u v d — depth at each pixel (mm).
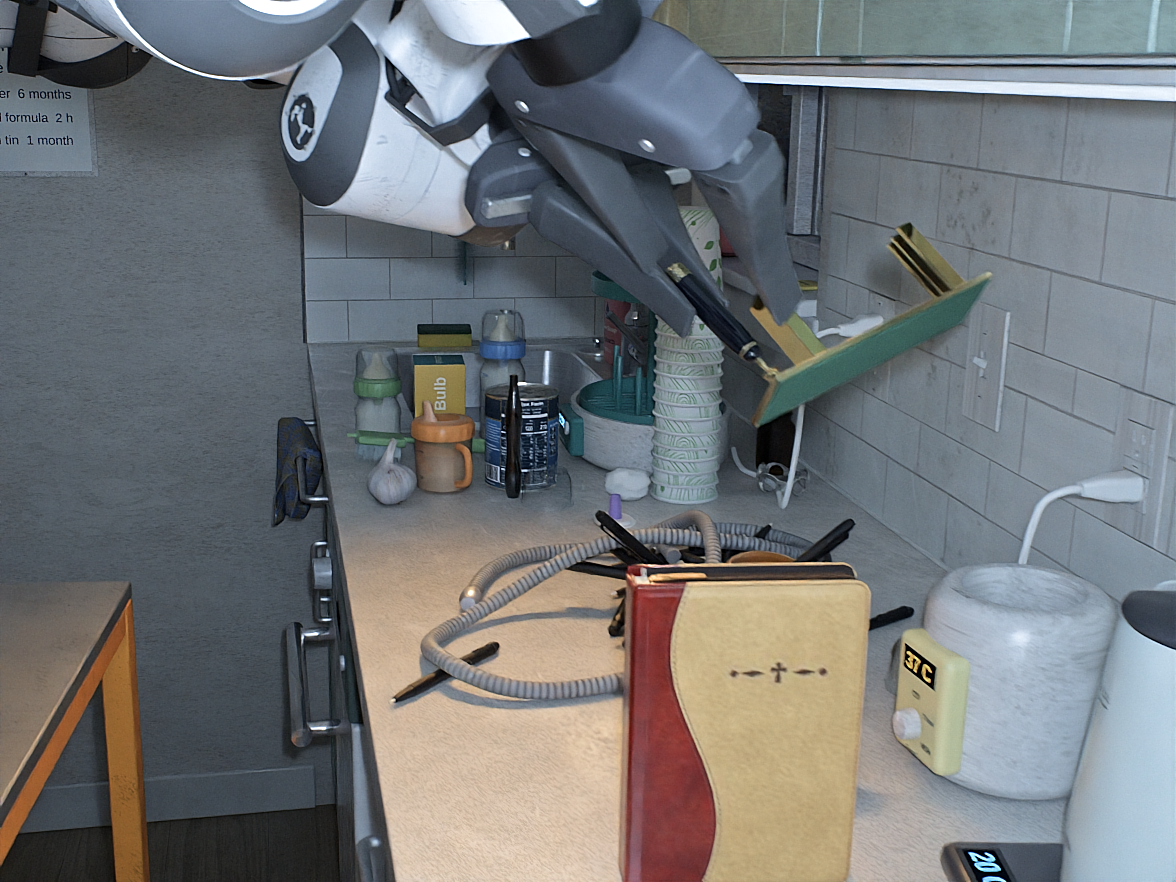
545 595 1360
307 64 843
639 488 1651
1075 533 1216
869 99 1597
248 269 2506
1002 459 1334
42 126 2374
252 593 2654
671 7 1210
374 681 1164
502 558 1417
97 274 2454
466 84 763
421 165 857
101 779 2682
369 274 2546
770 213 568
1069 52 618
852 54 844
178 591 2623
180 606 2631
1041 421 1263
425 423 1655
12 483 2512
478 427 1972
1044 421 1259
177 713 2681
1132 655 771
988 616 971
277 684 2709
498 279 2598
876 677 1190
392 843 923
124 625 1279
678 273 691
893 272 1551
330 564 1742
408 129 842
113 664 1293
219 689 2687
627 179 652
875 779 1019
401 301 2570
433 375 1804
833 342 1724
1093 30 599
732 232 574
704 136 522
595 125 558
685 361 1612
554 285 2623
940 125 1432
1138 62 608
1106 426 1165
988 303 1349
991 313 1334
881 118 1567
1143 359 1112
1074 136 1196
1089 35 602
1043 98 1241
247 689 2699
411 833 935
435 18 511
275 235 2501
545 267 2611
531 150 728
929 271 723
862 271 1632
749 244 575
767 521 1597
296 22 414
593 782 1006
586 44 523
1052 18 630
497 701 1132
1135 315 1121
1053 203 1231
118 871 1345
